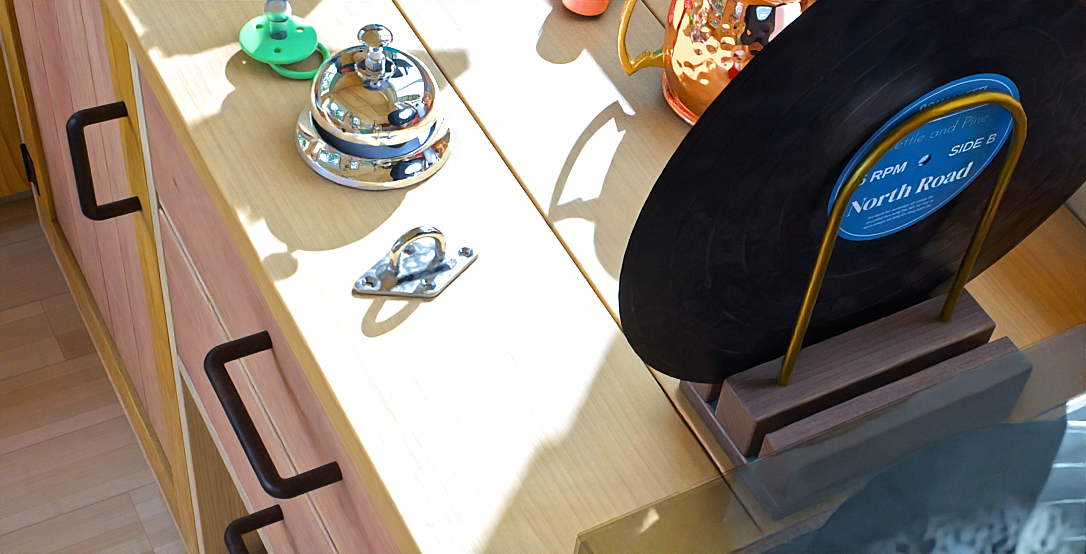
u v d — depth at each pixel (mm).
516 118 868
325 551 907
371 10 908
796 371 724
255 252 767
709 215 596
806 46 542
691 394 748
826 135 597
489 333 759
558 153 855
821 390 719
